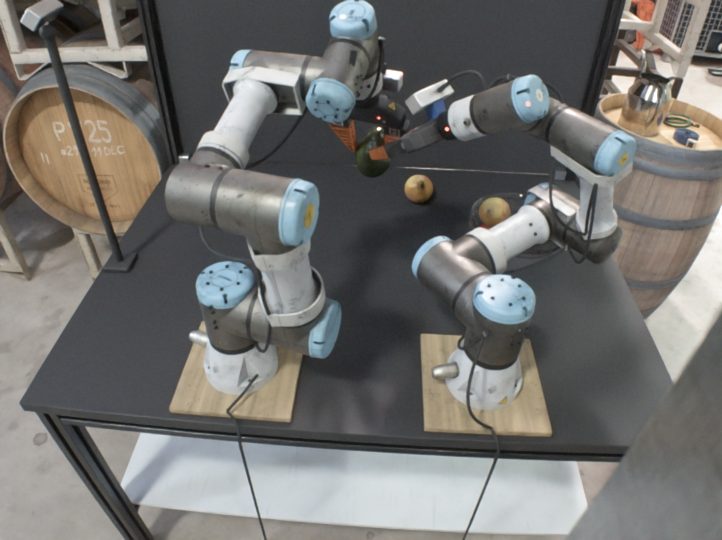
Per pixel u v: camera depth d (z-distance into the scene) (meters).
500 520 1.175
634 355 0.947
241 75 0.680
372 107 0.822
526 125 0.735
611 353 0.952
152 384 0.900
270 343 0.778
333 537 1.372
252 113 0.661
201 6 1.236
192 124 1.446
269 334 0.733
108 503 1.142
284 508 1.201
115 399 0.874
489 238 0.857
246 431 0.848
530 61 1.263
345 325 1.011
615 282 1.106
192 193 0.586
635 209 1.627
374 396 0.884
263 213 0.564
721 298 2.087
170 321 1.018
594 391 0.886
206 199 0.581
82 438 0.993
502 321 0.740
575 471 1.265
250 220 0.572
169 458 1.297
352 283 1.105
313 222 0.608
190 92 1.384
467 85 1.317
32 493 1.443
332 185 1.409
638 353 0.951
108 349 0.960
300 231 0.573
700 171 1.516
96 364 0.932
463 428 0.820
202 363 0.922
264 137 1.457
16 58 1.520
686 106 1.780
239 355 0.835
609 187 0.752
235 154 0.628
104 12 1.412
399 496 1.225
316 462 1.295
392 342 0.978
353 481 1.255
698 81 4.144
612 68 2.362
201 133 1.462
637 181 1.589
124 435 1.607
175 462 1.289
